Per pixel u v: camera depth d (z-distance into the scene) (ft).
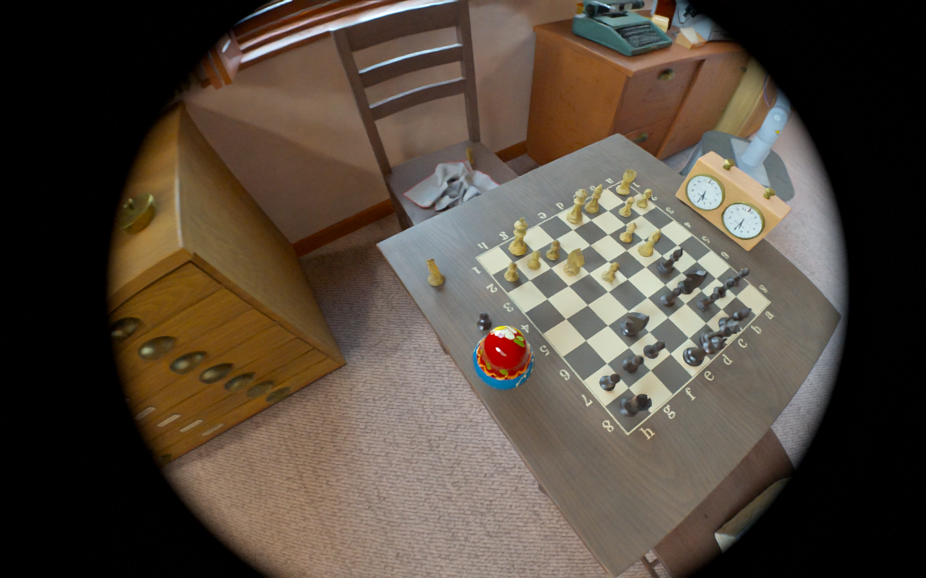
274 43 2.787
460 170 3.685
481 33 3.812
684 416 1.504
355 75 2.776
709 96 4.759
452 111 4.565
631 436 1.473
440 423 3.711
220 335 2.266
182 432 2.877
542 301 1.858
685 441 1.444
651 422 1.500
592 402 1.564
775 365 1.601
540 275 1.949
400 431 3.675
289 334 2.748
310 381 3.640
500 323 1.796
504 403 1.577
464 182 3.417
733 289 1.856
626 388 1.590
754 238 1.887
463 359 1.698
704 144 4.736
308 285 4.271
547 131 5.183
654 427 1.487
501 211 2.227
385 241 2.123
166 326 1.897
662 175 2.383
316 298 4.623
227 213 2.597
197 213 1.970
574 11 4.172
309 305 3.691
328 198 4.555
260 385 3.051
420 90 3.234
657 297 1.847
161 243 1.524
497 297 1.882
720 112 5.486
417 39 3.475
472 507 3.250
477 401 3.827
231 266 2.108
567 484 1.381
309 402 3.862
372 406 3.828
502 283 1.929
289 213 4.366
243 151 3.371
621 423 1.506
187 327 2.018
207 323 2.106
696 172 1.999
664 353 1.674
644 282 1.901
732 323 1.482
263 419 3.754
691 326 1.746
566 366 1.661
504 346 1.262
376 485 3.378
